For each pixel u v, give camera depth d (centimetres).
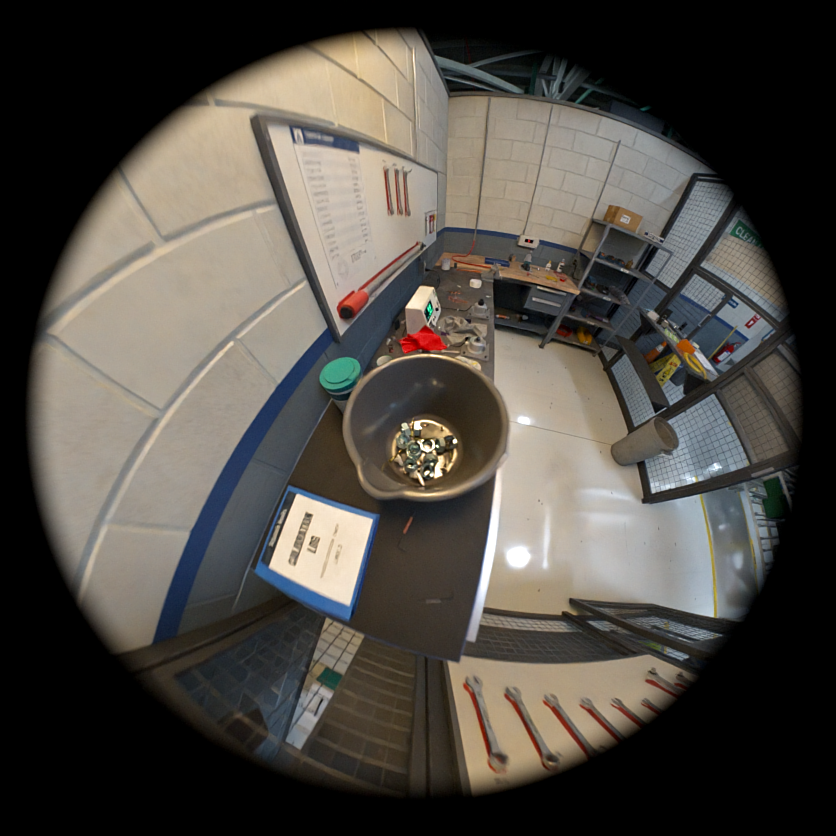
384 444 54.5
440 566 39.7
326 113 19.9
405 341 98.4
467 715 18.8
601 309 195.1
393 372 45.7
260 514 43.1
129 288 10.5
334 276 49.2
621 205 94.1
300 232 32.3
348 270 54.3
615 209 90.6
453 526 44.8
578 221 128.0
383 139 41.2
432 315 102.9
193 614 20.2
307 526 41.7
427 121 59.5
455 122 85.6
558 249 161.7
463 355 91.5
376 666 42.7
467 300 127.1
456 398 50.7
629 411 156.1
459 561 40.0
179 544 21.2
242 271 26.1
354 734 16.2
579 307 204.0
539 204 130.7
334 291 51.8
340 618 32.8
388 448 56.3
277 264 33.1
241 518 36.8
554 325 195.7
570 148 75.1
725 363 131.2
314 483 52.1
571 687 22.8
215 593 26.9
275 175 20.4
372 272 68.9
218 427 29.9
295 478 52.9
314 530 41.2
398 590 36.9
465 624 31.7
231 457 33.6
